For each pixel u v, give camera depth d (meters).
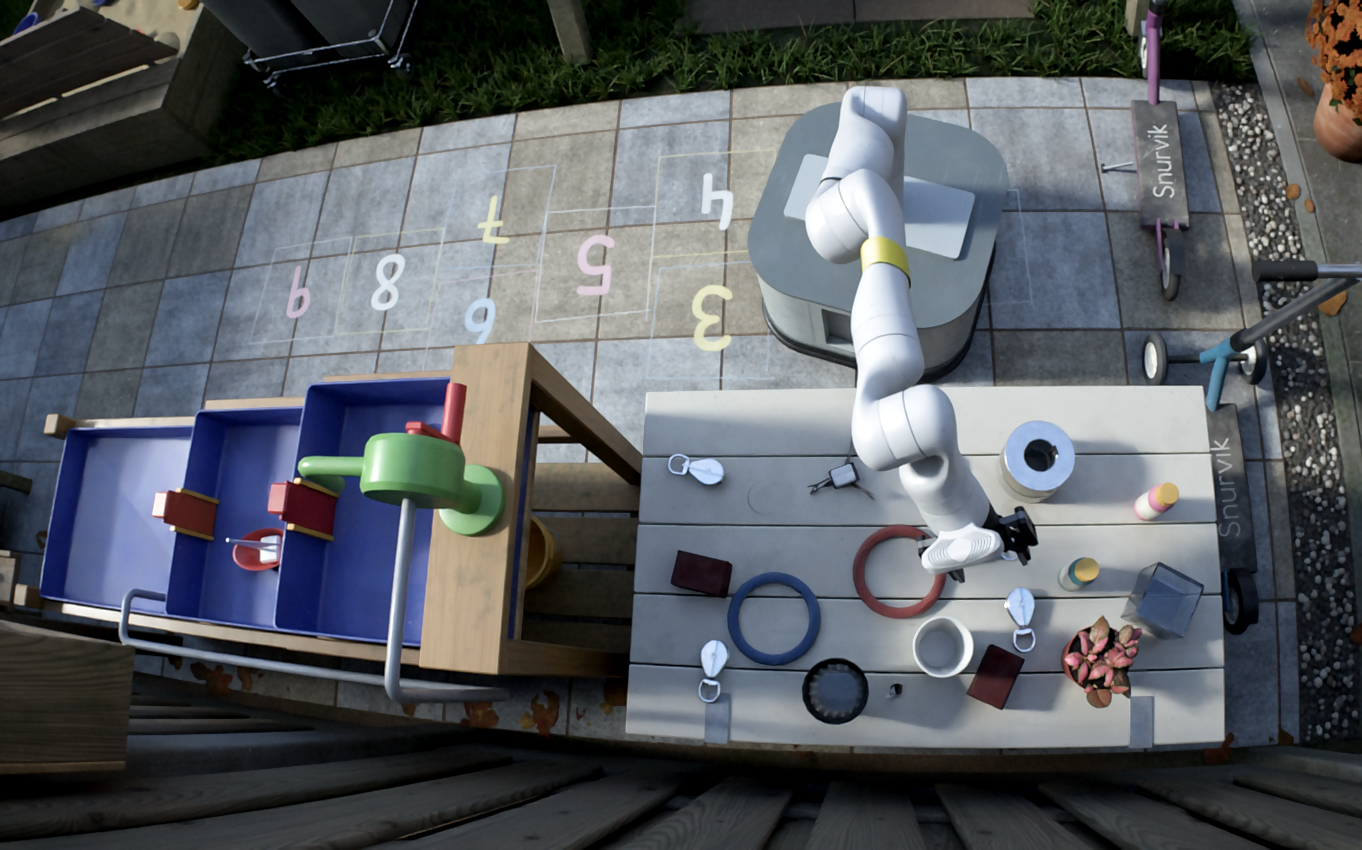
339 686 1.891
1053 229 1.817
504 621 0.995
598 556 1.659
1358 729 1.392
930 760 1.590
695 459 1.308
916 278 1.540
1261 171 1.743
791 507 1.256
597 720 1.745
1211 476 1.129
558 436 1.451
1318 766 1.153
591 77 2.168
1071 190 1.832
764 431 1.296
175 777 0.860
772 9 2.146
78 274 2.511
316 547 1.217
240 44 2.552
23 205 2.732
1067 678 1.104
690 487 1.297
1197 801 1.025
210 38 2.404
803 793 1.411
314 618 1.204
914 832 0.924
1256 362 1.548
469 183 2.197
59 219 2.630
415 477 0.844
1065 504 1.169
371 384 1.188
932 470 0.852
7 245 2.685
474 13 2.330
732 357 1.899
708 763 1.675
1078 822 1.102
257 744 1.088
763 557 1.244
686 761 1.691
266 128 2.388
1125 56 1.899
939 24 2.033
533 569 1.671
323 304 2.199
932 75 1.992
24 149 2.378
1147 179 1.740
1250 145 1.764
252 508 1.400
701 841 0.859
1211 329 1.680
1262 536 1.543
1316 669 1.447
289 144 2.360
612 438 1.430
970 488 0.879
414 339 2.098
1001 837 0.876
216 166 2.474
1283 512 1.544
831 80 2.050
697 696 1.210
